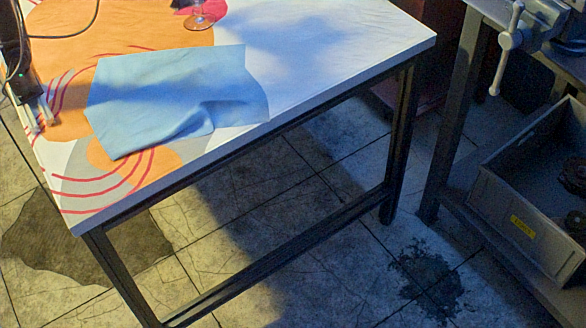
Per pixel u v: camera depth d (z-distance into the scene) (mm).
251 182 1973
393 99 1978
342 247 1784
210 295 1457
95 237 997
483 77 2049
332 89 1108
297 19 1257
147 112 1079
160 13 1307
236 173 2002
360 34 1211
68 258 1801
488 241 1548
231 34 1232
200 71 1136
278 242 1808
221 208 1906
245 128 1038
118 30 1273
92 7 1353
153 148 1017
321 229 1582
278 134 1117
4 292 1715
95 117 1074
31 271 1767
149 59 1189
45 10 1368
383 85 2028
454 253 1747
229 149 1038
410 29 1218
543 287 1432
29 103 1124
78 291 1714
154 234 1853
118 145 1021
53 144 1039
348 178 1964
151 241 1835
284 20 1257
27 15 1362
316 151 2052
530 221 1411
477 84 2046
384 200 1666
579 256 1301
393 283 1691
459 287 1667
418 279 1694
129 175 978
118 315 1657
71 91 1139
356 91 1183
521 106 2124
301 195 1926
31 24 1330
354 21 1244
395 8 1274
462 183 1678
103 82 1148
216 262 1769
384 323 1607
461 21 1716
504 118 2124
